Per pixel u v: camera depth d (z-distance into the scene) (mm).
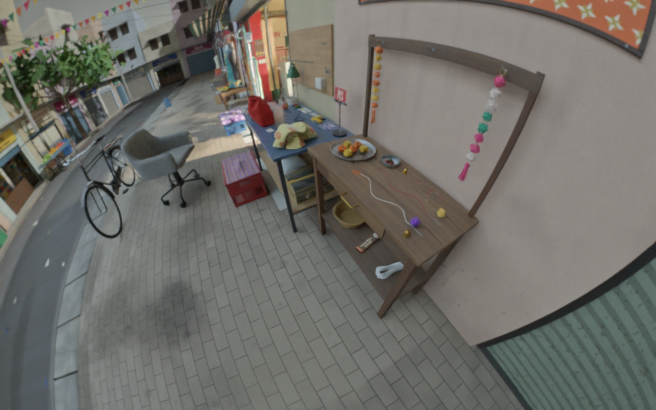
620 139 203
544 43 264
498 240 743
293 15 1238
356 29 849
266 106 1393
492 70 426
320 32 1082
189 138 1907
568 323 523
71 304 1111
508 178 606
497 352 974
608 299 348
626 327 263
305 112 1675
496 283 815
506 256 726
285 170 1805
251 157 2011
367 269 1247
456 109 671
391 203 833
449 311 1223
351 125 1381
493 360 999
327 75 1294
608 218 301
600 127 246
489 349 1042
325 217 1519
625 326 268
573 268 449
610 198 282
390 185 905
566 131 348
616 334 303
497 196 679
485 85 514
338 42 1027
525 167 527
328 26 984
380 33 749
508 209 652
